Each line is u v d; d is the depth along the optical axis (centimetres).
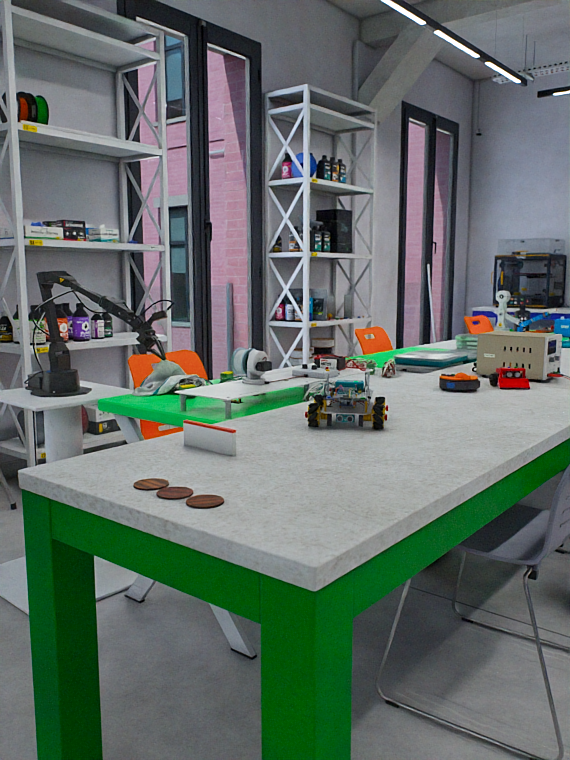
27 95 348.7
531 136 790.1
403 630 223.3
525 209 803.8
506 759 163.6
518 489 154.6
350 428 176.1
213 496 120.4
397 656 208.0
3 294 381.8
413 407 204.3
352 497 121.0
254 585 100.3
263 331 560.3
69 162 406.7
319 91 518.9
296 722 97.9
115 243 385.3
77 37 369.9
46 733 143.8
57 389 248.6
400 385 245.7
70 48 387.7
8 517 328.8
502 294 469.9
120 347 448.4
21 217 339.3
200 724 176.5
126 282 440.6
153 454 150.5
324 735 98.3
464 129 817.1
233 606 103.7
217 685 193.4
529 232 804.0
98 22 383.3
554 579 260.8
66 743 141.3
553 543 165.2
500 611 235.9
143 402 223.9
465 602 242.5
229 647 213.2
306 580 93.1
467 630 223.3
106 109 423.5
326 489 125.6
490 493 141.3
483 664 203.7
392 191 700.0
